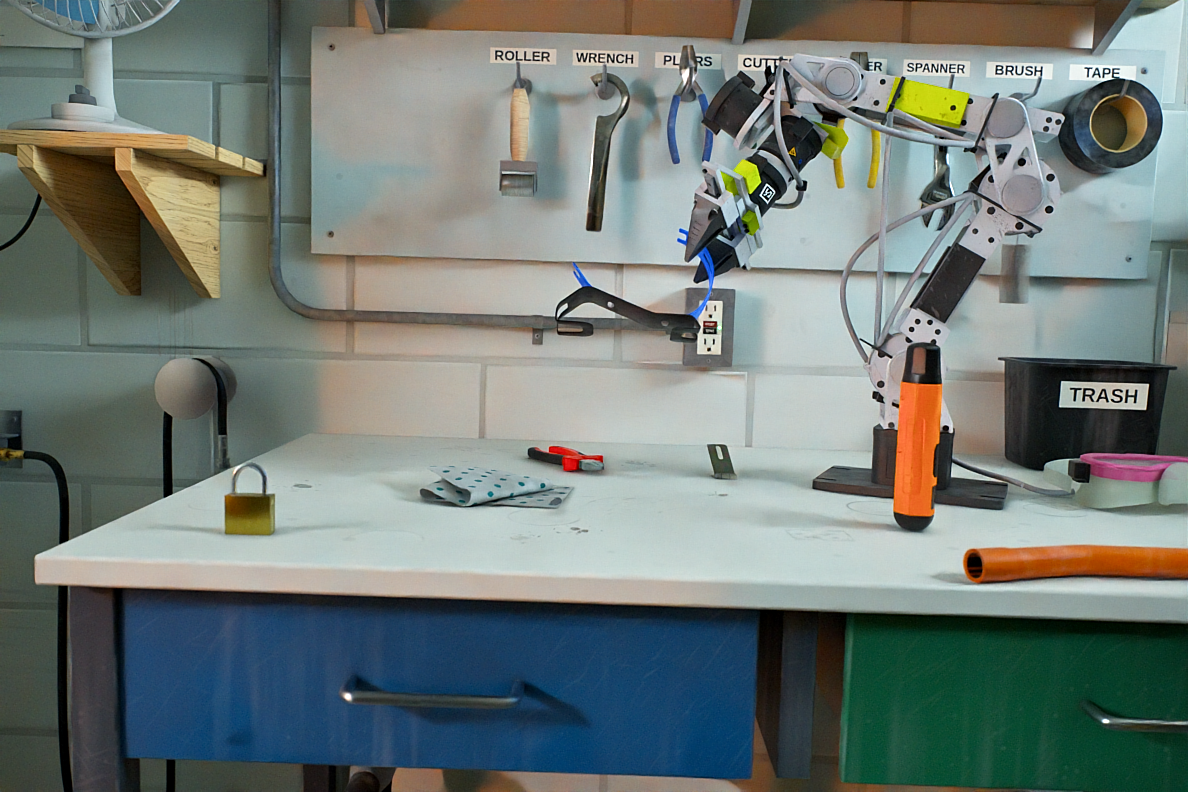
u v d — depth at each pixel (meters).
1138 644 0.793
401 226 1.412
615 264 1.430
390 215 1.410
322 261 1.434
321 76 1.393
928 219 1.358
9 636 1.492
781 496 1.084
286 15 1.403
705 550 0.839
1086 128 1.333
